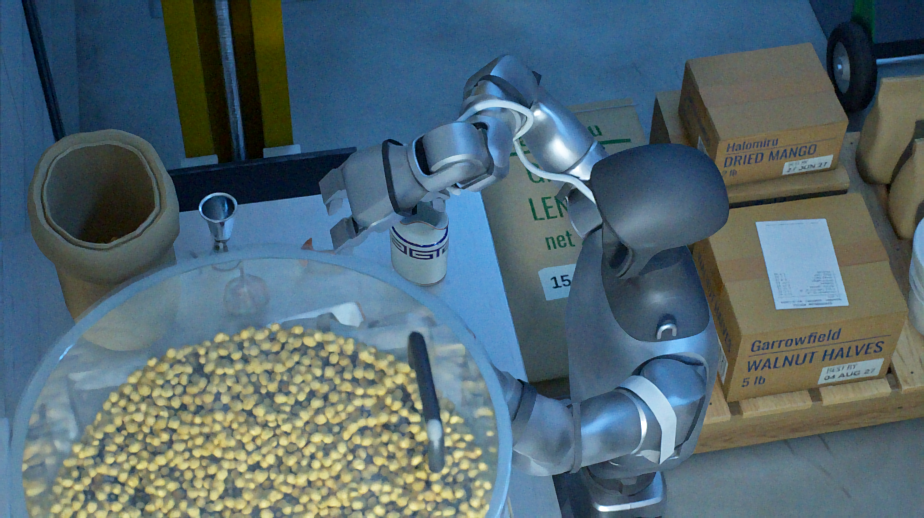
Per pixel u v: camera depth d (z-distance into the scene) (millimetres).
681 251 1822
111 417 1321
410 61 3633
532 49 3662
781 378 2882
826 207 2934
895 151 3167
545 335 2749
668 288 1779
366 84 3587
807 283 2825
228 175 2893
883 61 3514
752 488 2970
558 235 2829
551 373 2753
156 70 3605
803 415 2962
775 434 2995
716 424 2930
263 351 1363
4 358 2025
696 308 1789
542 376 2751
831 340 2818
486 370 1242
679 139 3029
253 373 1223
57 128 3105
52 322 2060
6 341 2041
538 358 2747
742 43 3686
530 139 1886
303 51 3647
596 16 3732
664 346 1770
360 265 1301
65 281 1952
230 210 2073
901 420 3043
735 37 3698
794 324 2771
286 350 1238
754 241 2883
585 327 1846
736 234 2892
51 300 2082
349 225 1779
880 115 3120
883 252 2871
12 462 1185
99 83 3579
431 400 1163
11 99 2566
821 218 2918
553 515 1901
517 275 2797
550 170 1891
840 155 3285
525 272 2796
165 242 1894
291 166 2904
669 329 1777
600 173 1690
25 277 2104
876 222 3177
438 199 1802
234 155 2959
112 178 2016
